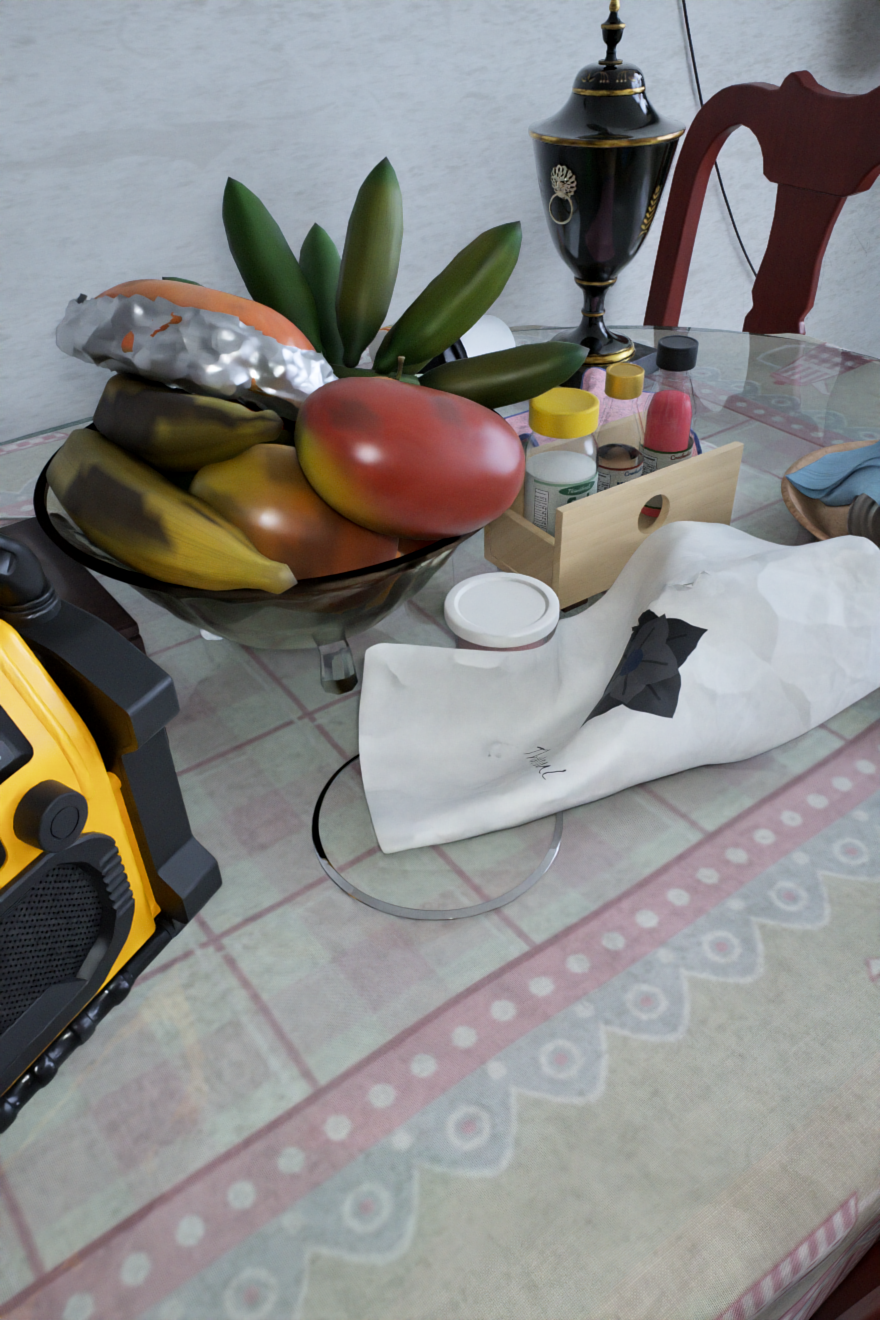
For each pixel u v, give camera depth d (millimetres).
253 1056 428
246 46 922
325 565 514
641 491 655
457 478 475
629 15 1152
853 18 1368
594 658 611
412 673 549
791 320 1155
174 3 870
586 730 516
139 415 529
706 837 520
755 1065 416
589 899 490
